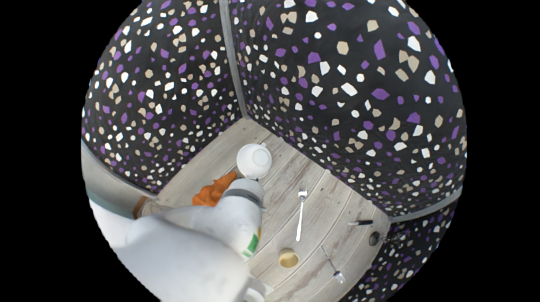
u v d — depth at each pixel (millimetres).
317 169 414
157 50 128
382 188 248
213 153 453
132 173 199
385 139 178
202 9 131
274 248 269
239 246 92
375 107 162
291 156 445
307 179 395
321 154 372
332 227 296
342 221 303
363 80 149
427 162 99
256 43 235
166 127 278
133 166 200
